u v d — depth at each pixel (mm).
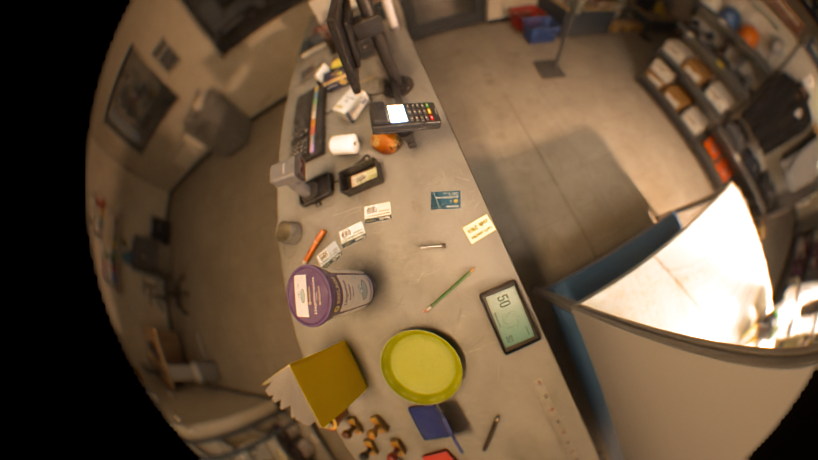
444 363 418
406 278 506
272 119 1999
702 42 1096
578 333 976
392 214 572
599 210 1474
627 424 326
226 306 1156
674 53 1413
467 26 2427
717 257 613
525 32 2217
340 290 346
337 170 632
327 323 454
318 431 799
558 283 1094
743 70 935
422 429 336
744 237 623
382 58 607
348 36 424
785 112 549
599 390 818
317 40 937
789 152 635
